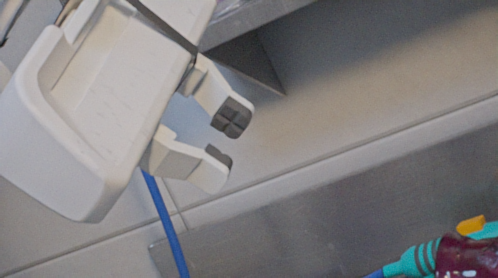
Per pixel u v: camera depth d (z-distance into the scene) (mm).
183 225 1364
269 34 1239
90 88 641
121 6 707
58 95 627
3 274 1512
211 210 1341
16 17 698
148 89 665
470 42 1148
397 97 1200
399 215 1226
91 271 1446
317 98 1239
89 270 1447
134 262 1413
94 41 673
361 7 1185
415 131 1204
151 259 1400
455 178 1186
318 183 1271
